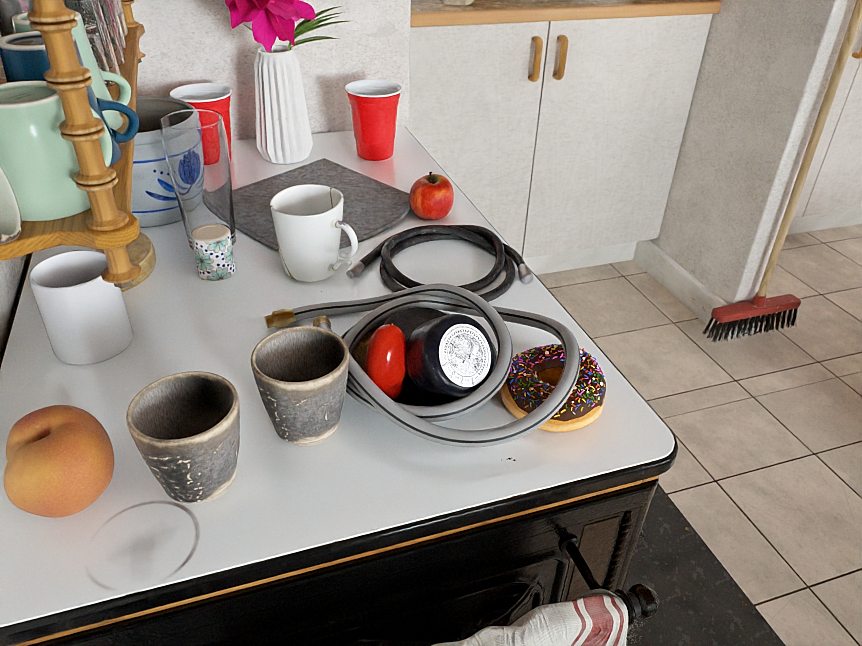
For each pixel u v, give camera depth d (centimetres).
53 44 42.9
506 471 61.5
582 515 67.1
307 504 57.8
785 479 165.8
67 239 49.9
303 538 55.0
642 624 133.4
